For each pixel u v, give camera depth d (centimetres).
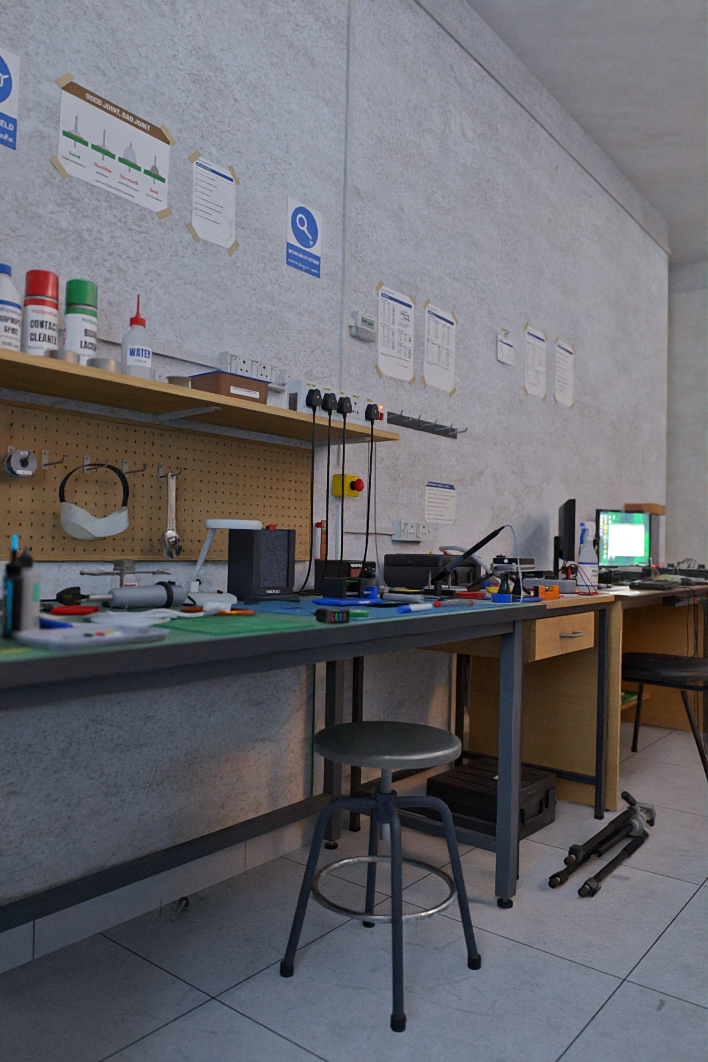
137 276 184.6
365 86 253.1
